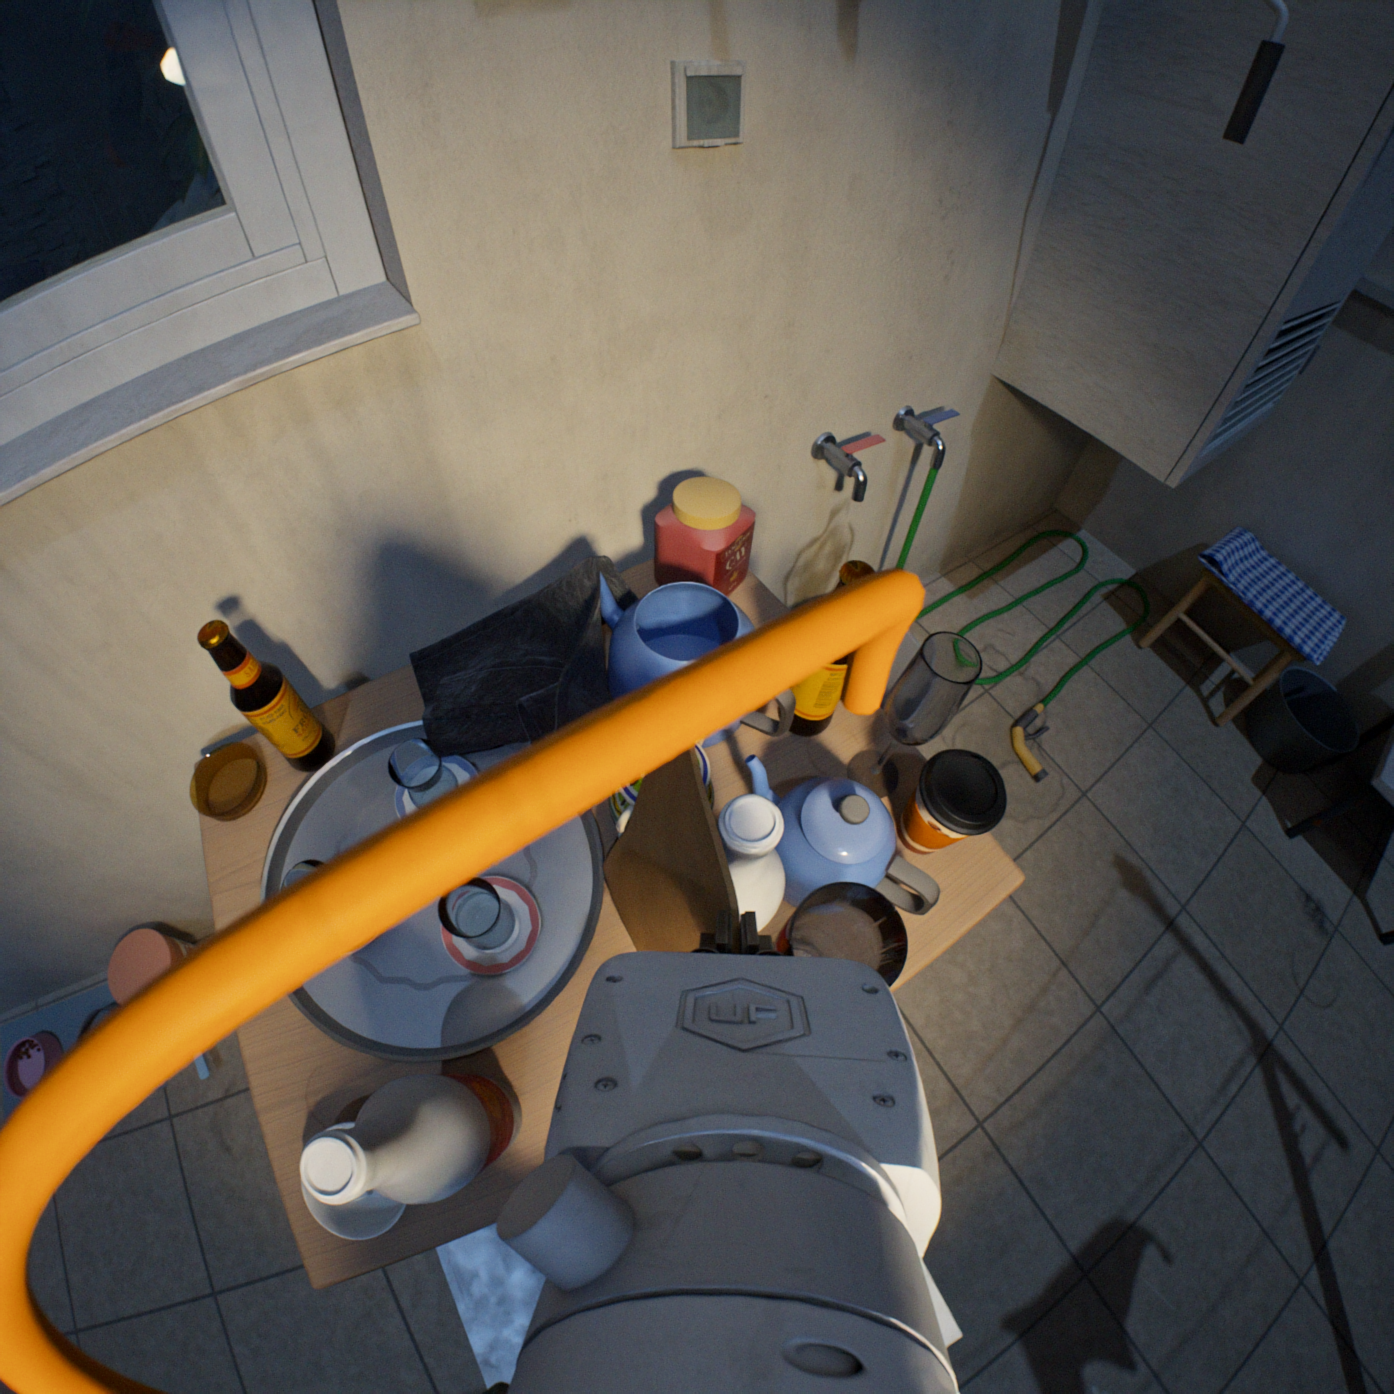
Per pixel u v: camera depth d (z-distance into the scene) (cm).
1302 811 96.3
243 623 63.3
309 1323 62.2
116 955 87.2
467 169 41.5
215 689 67.5
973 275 76.3
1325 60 31.1
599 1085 12.6
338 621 70.3
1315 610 93.5
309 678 74.3
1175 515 128.9
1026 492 146.3
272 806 62.6
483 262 48.3
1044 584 144.3
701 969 18.3
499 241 47.5
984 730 121.2
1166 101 47.9
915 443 102.1
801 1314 5.5
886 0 41.0
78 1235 66.7
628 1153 10.0
